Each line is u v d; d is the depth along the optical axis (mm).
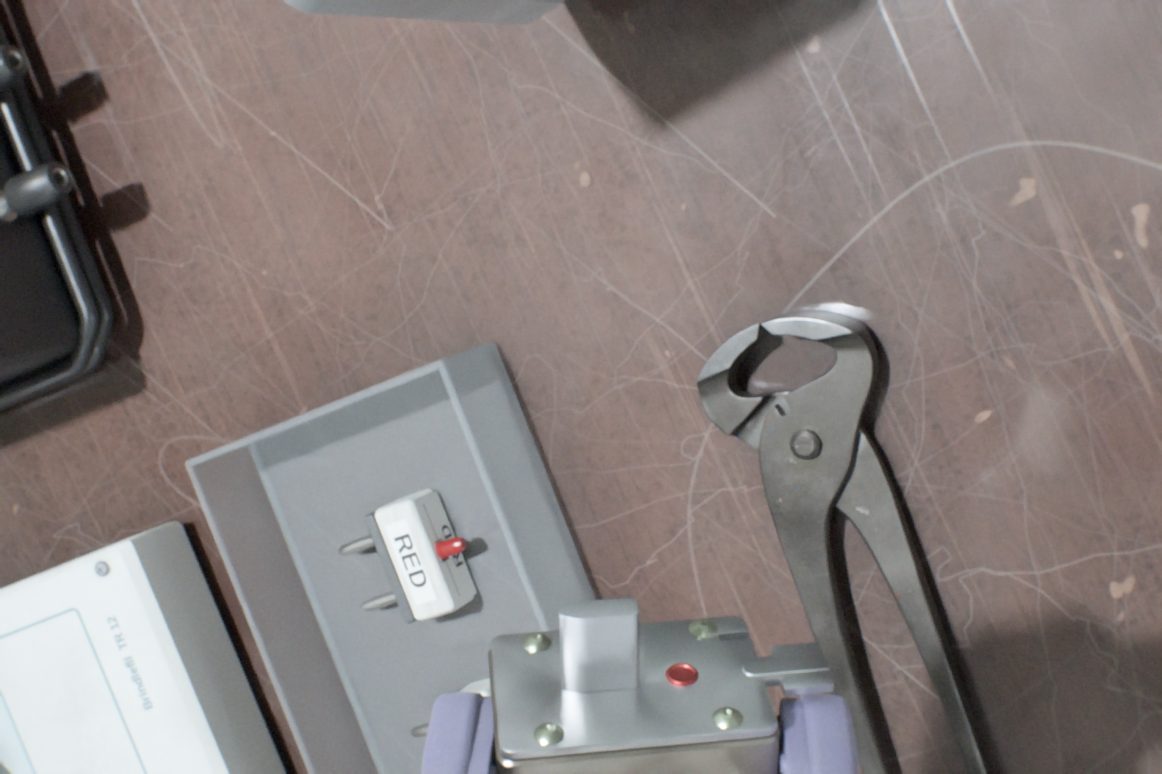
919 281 425
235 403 522
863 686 453
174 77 507
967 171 414
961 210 417
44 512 565
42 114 531
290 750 541
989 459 426
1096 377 411
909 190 421
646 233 453
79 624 515
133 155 519
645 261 455
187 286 521
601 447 472
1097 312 408
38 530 568
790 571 456
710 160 441
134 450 543
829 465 433
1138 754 426
